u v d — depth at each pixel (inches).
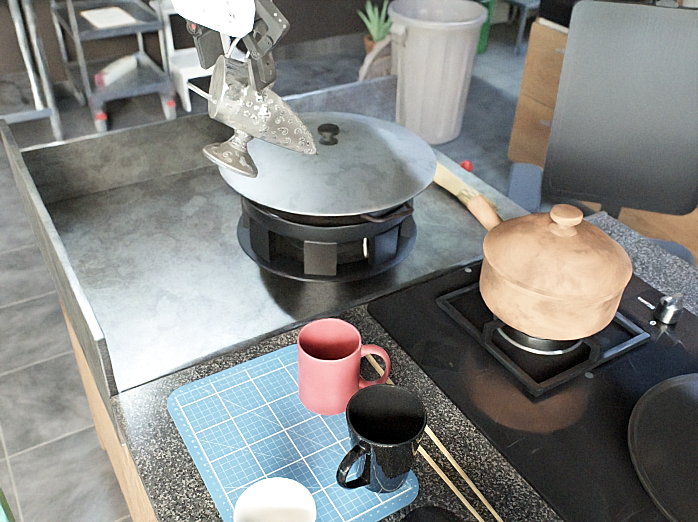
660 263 46.83
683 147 76.34
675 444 31.39
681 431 32.02
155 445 33.28
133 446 33.20
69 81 150.98
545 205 121.36
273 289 49.59
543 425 34.59
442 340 39.46
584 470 32.45
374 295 42.99
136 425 34.23
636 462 30.31
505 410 35.31
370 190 47.55
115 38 151.50
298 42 175.37
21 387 83.21
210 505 30.71
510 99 159.58
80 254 52.37
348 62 176.15
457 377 37.11
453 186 60.23
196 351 44.20
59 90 150.87
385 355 34.42
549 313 35.62
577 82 76.74
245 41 26.44
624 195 80.90
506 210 59.38
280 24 25.20
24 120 128.34
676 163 77.24
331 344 36.19
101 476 73.32
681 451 31.08
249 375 37.06
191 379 36.85
